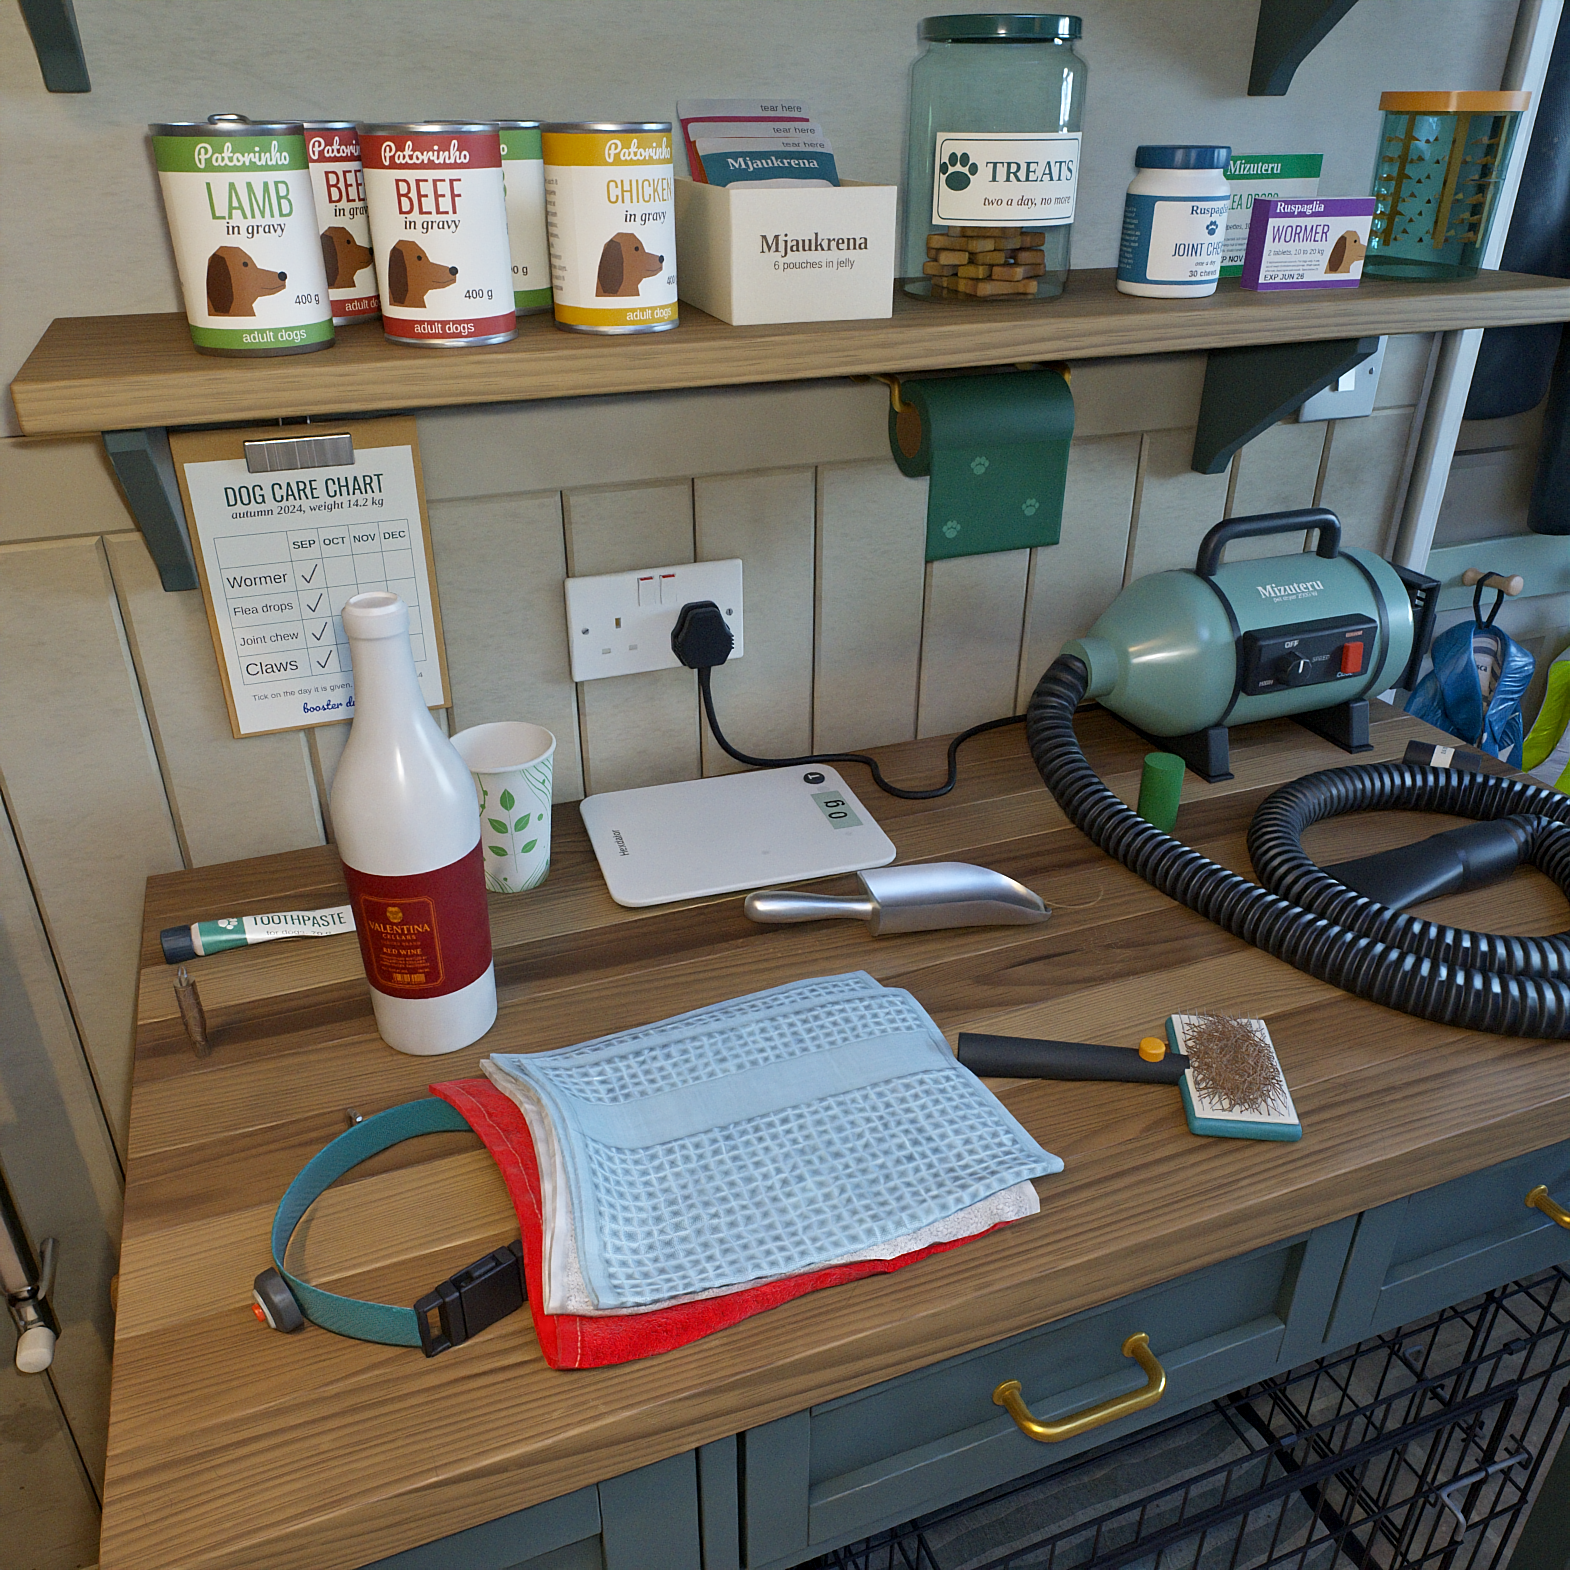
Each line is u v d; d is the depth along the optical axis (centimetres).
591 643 102.9
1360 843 102.8
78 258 80.0
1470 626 148.9
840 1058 76.4
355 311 78.1
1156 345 84.5
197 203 64.6
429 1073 78.4
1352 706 116.1
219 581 90.6
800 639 110.8
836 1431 69.9
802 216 76.5
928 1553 93.8
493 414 93.2
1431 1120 74.9
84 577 88.0
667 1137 70.6
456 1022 78.9
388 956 75.8
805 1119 71.8
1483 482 146.2
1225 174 95.9
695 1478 65.4
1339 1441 155.4
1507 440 146.5
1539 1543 121.6
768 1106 72.7
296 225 66.8
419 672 98.9
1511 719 154.7
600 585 101.0
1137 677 108.0
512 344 72.1
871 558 109.9
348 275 77.1
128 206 79.8
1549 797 101.9
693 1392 59.1
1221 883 90.9
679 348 73.1
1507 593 144.4
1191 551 122.3
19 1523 121.5
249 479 88.3
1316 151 108.5
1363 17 104.8
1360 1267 80.9
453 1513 56.6
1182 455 117.1
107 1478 55.3
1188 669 106.8
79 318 80.3
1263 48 101.3
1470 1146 75.2
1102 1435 79.0
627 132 70.3
